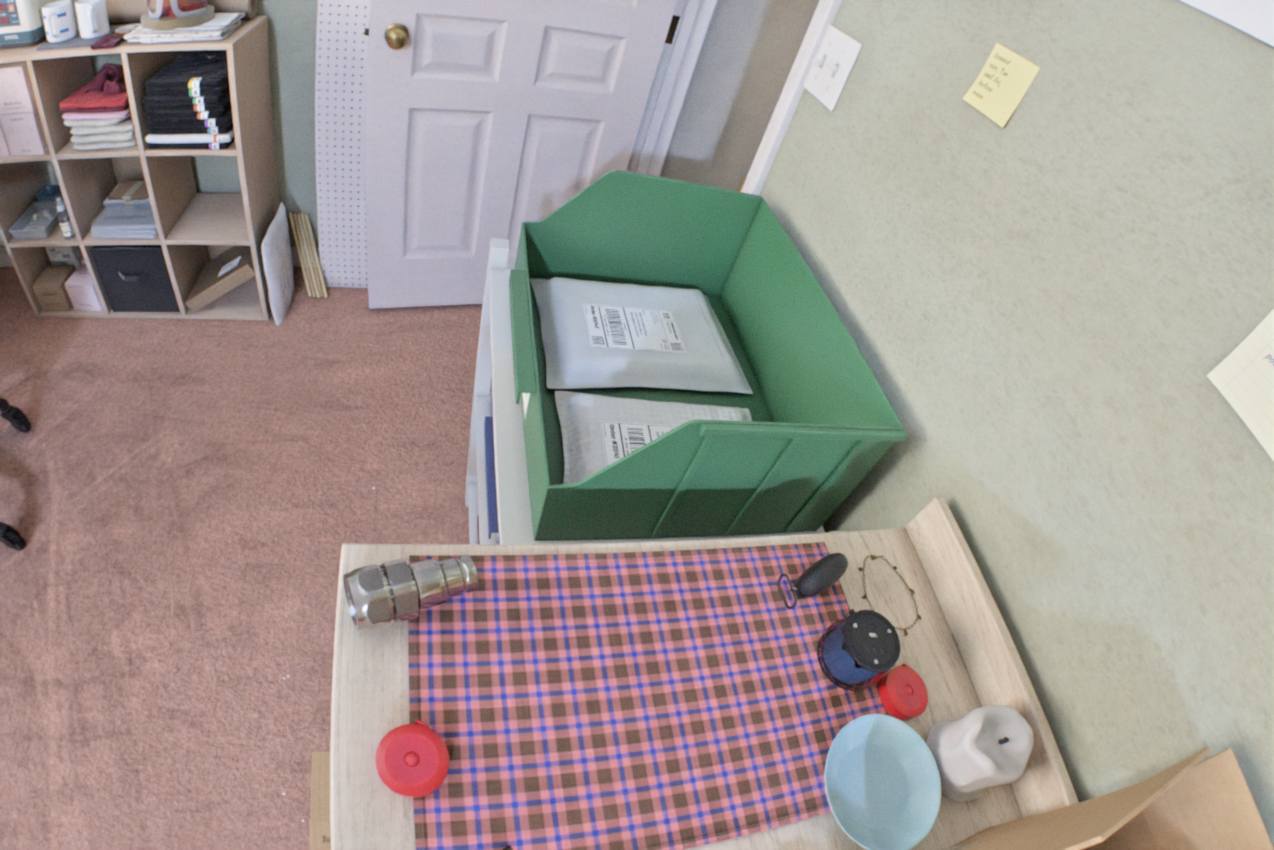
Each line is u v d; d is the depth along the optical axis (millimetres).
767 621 518
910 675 500
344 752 362
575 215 924
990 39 528
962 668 536
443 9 1271
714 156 1990
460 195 1720
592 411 798
